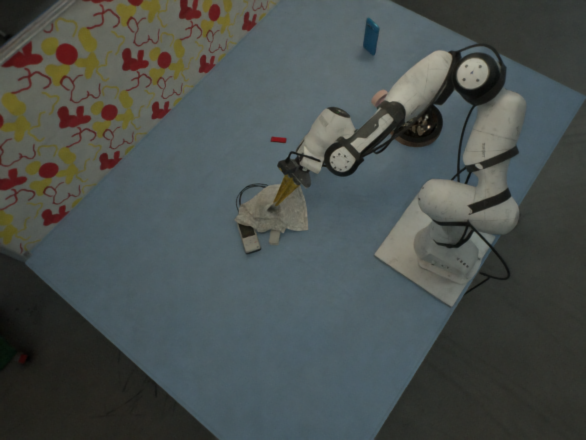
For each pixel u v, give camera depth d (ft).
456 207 3.624
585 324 6.953
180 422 6.696
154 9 4.535
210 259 4.892
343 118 4.043
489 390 6.659
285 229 4.888
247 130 5.511
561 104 5.436
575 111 5.389
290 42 6.018
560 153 8.115
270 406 4.292
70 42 3.959
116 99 4.809
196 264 4.877
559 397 6.576
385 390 4.297
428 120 5.405
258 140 5.448
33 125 4.131
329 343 4.490
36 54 3.758
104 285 4.836
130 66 4.706
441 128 5.276
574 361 6.755
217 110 5.648
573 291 7.156
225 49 5.916
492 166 3.478
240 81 5.806
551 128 5.315
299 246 4.900
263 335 4.551
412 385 6.738
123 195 5.247
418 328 4.504
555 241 7.488
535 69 8.856
